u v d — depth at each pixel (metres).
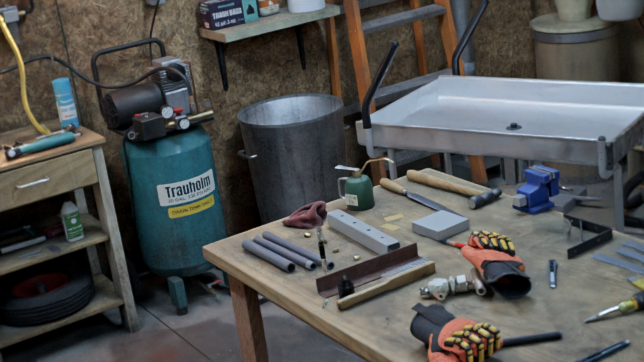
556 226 2.644
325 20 4.847
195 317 4.256
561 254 2.489
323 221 2.875
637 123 3.400
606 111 3.797
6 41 4.127
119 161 4.487
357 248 2.675
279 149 4.427
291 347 3.918
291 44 4.804
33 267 4.311
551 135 3.346
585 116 3.774
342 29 4.931
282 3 4.734
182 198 4.165
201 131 4.217
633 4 4.625
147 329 4.210
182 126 4.065
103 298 4.178
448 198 2.916
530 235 2.613
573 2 4.867
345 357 3.797
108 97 4.161
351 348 2.258
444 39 4.946
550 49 4.902
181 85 4.254
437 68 5.277
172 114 4.042
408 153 4.865
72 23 4.249
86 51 4.305
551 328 2.166
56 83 4.019
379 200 2.969
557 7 4.946
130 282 4.419
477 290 2.319
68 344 4.176
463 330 2.063
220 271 4.652
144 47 4.434
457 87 4.166
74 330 4.286
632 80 5.107
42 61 4.219
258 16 4.588
